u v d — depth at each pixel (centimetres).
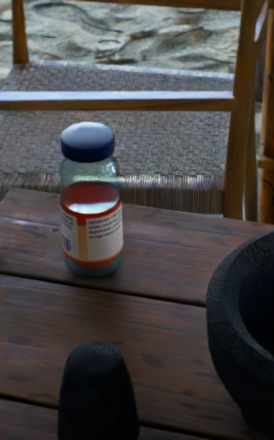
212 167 192.6
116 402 77.0
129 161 194.6
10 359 91.1
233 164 184.6
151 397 87.2
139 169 192.4
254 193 234.2
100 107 180.3
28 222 107.0
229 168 185.3
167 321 94.6
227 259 80.1
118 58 326.7
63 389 77.8
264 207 244.9
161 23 345.6
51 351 91.8
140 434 84.0
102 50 331.3
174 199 189.2
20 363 90.7
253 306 81.3
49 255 102.6
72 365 76.6
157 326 94.1
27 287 98.8
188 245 103.5
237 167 184.8
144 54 328.4
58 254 102.7
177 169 191.9
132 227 106.0
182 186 188.6
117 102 179.7
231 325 73.5
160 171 191.8
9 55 329.5
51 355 91.4
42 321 95.0
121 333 93.5
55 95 181.4
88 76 220.8
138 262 101.5
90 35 339.7
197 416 85.4
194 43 333.4
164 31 340.5
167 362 90.4
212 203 189.3
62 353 91.6
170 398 87.1
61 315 95.6
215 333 73.9
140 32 340.7
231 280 77.9
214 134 201.7
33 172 192.1
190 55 326.8
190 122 205.2
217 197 188.4
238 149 183.0
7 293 98.2
